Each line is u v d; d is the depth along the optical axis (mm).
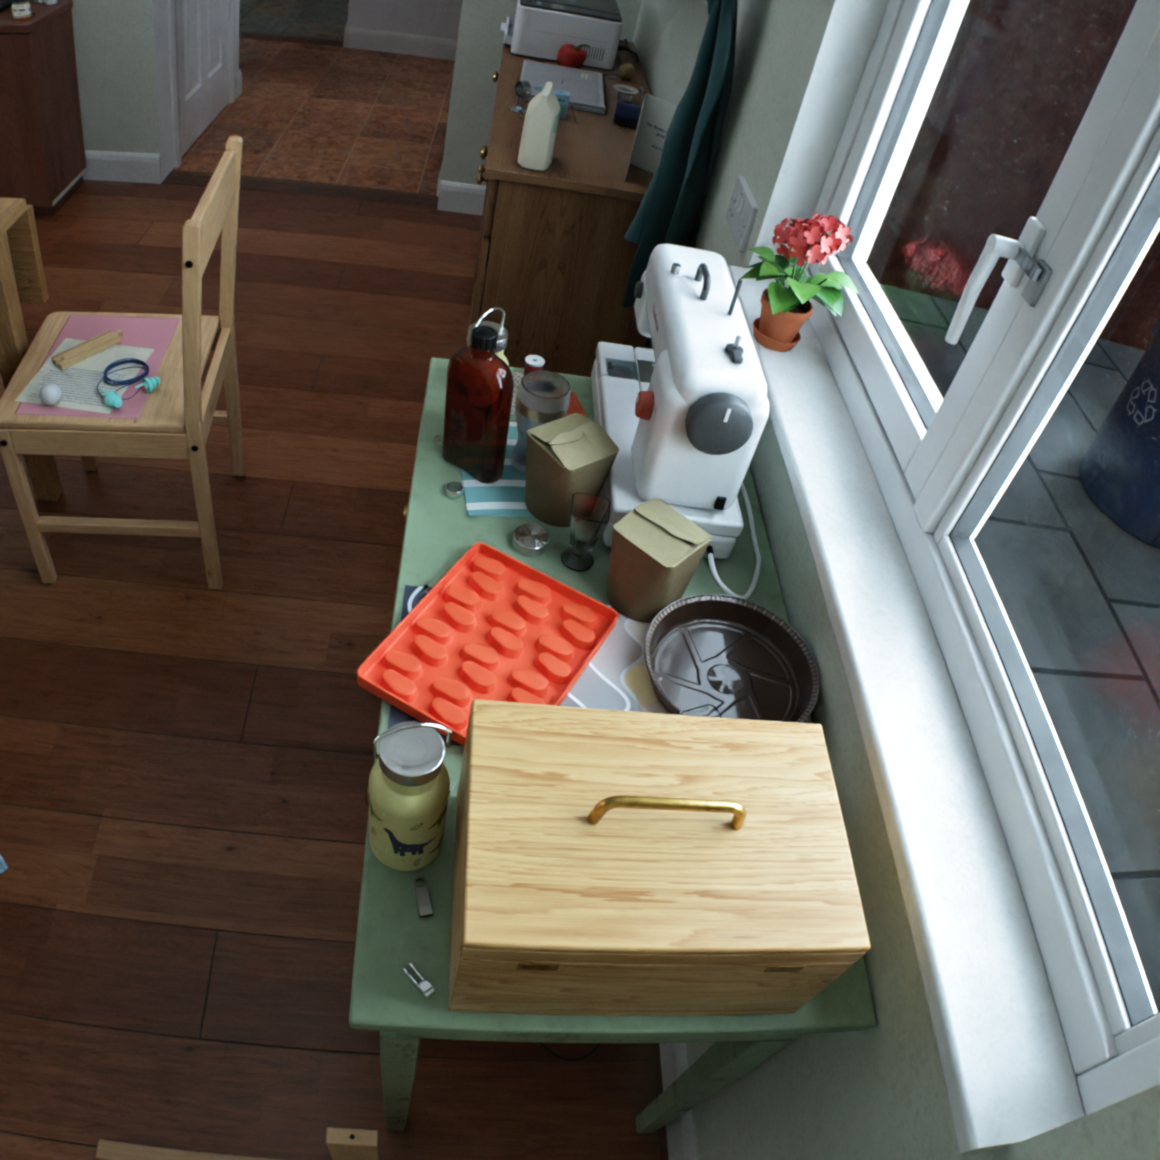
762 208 1414
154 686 1736
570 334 2137
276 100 3964
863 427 1167
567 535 1180
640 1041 892
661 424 1043
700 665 1068
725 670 1071
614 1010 758
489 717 764
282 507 2141
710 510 1152
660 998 739
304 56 4498
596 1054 1429
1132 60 662
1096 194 713
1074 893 692
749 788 765
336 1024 1378
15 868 1418
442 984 762
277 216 3137
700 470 1088
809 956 682
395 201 3366
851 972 839
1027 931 719
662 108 1854
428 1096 1330
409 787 734
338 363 2576
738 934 671
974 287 847
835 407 1218
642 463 1100
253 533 2066
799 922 686
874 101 1188
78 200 3014
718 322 1084
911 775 813
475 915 643
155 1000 1334
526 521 1183
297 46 4614
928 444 1004
